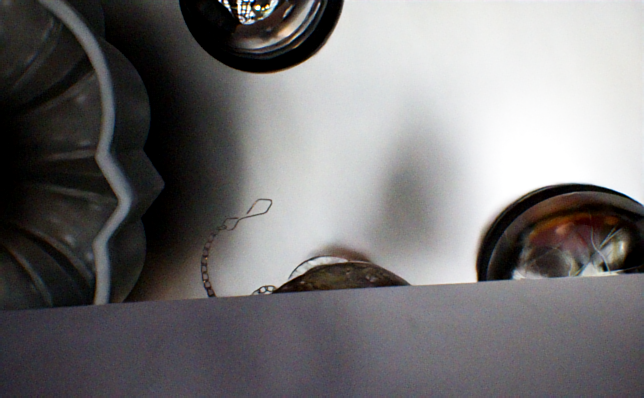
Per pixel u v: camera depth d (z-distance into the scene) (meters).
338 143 0.322
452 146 0.314
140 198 0.264
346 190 0.324
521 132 0.309
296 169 0.326
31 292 0.347
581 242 0.264
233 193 0.332
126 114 0.263
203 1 0.284
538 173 0.309
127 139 0.270
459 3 0.308
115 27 0.334
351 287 0.132
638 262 0.260
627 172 0.303
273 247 0.332
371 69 0.317
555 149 0.307
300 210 0.328
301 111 0.324
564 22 0.302
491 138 0.311
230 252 0.335
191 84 0.331
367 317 0.052
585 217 0.268
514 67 0.307
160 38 0.331
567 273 0.262
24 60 0.335
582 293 0.056
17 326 0.056
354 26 0.316
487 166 0.313
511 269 0.275
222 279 0.337
